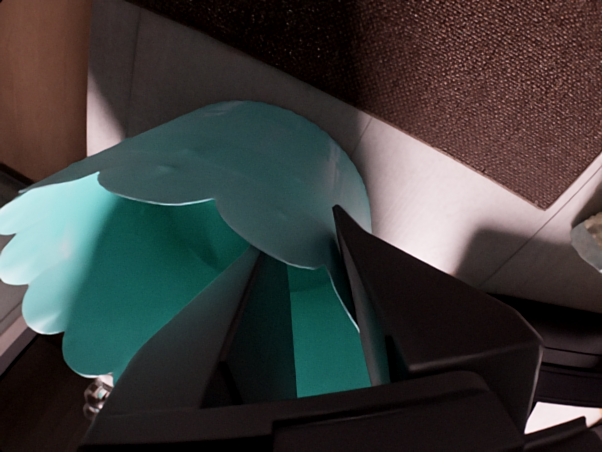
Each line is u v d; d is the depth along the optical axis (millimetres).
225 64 185
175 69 193
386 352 54
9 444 1772
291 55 173
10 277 147
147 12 176
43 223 152
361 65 168
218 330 60
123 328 216
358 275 71
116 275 220
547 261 210
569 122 158
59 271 179
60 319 182
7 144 1294
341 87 177
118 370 202
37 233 152
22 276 155
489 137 173
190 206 248
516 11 137
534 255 210
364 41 161
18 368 2181
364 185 207
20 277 154
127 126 225
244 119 160
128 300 225
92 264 202
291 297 277
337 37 163
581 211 185
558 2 129
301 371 215
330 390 185
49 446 1923
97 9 180
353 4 153
